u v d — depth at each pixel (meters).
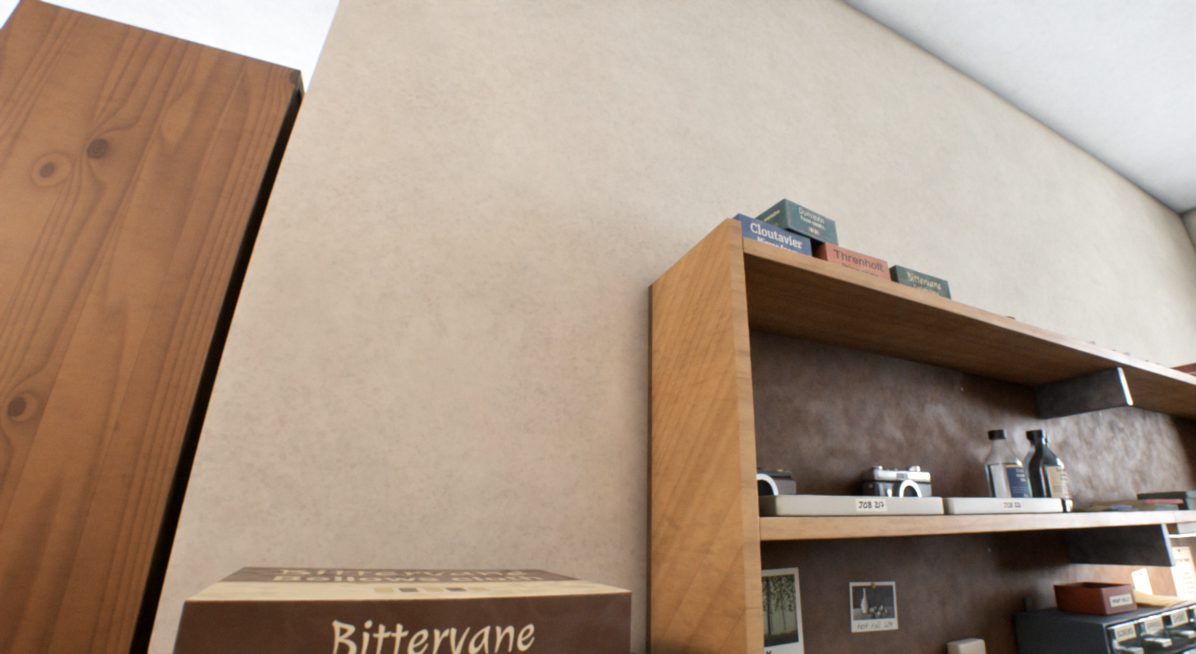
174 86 0.573
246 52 1.503
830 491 0.785
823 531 0.519
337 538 0.514
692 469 0.580
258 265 0.558
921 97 1.366
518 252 0.703
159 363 0.491
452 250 0.664
